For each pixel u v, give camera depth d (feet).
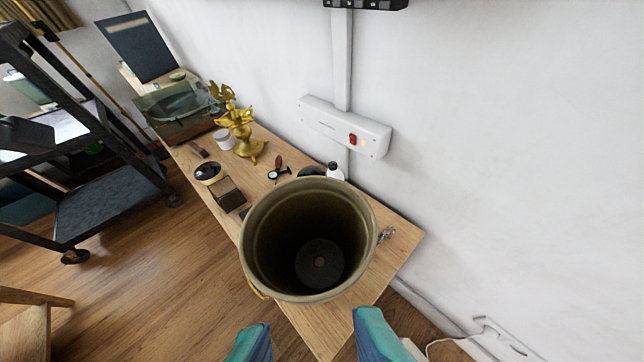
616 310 1.075
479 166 1.141
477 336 2.334
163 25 3.919
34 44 3.322
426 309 2.804
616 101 0.679
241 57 2.405
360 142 1.526
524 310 1.555
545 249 1.153
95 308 3.488
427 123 1.211
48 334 2.932
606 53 0.638
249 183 2.333
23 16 3.984
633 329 1.070
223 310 3.296
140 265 3.942
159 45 4.188
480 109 0.973
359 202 1.238
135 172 4.857
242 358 0.210
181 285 3.620
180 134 2.841
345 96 1.489
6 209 4.489
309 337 1.337
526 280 1.375
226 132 2.703
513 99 0.865
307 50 1.562
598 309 1.141
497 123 0.958
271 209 1.361
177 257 3.986
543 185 0.974
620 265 0.944
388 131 1.391
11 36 2.483
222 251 3.988
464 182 1.269
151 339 3.117
